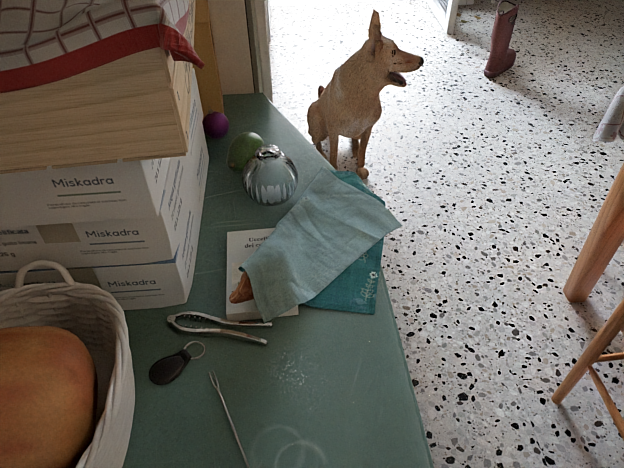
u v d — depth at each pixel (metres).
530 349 1.540
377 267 0.857
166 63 0.487
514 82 2.698
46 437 0.501
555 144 2.292
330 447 0.644
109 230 0.685
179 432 0.662
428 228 1.921
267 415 0.676
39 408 0.500
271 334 0.767
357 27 3.233
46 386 0.514
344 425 0.665
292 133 1.150
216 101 1.136
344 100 1.782
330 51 2.997
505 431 1.362
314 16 3.370
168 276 0.755
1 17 0.541
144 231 0.690
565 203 2.008
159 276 0.754
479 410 1.405
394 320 0.782
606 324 1.180
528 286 1.714
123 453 0.633
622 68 2.787
